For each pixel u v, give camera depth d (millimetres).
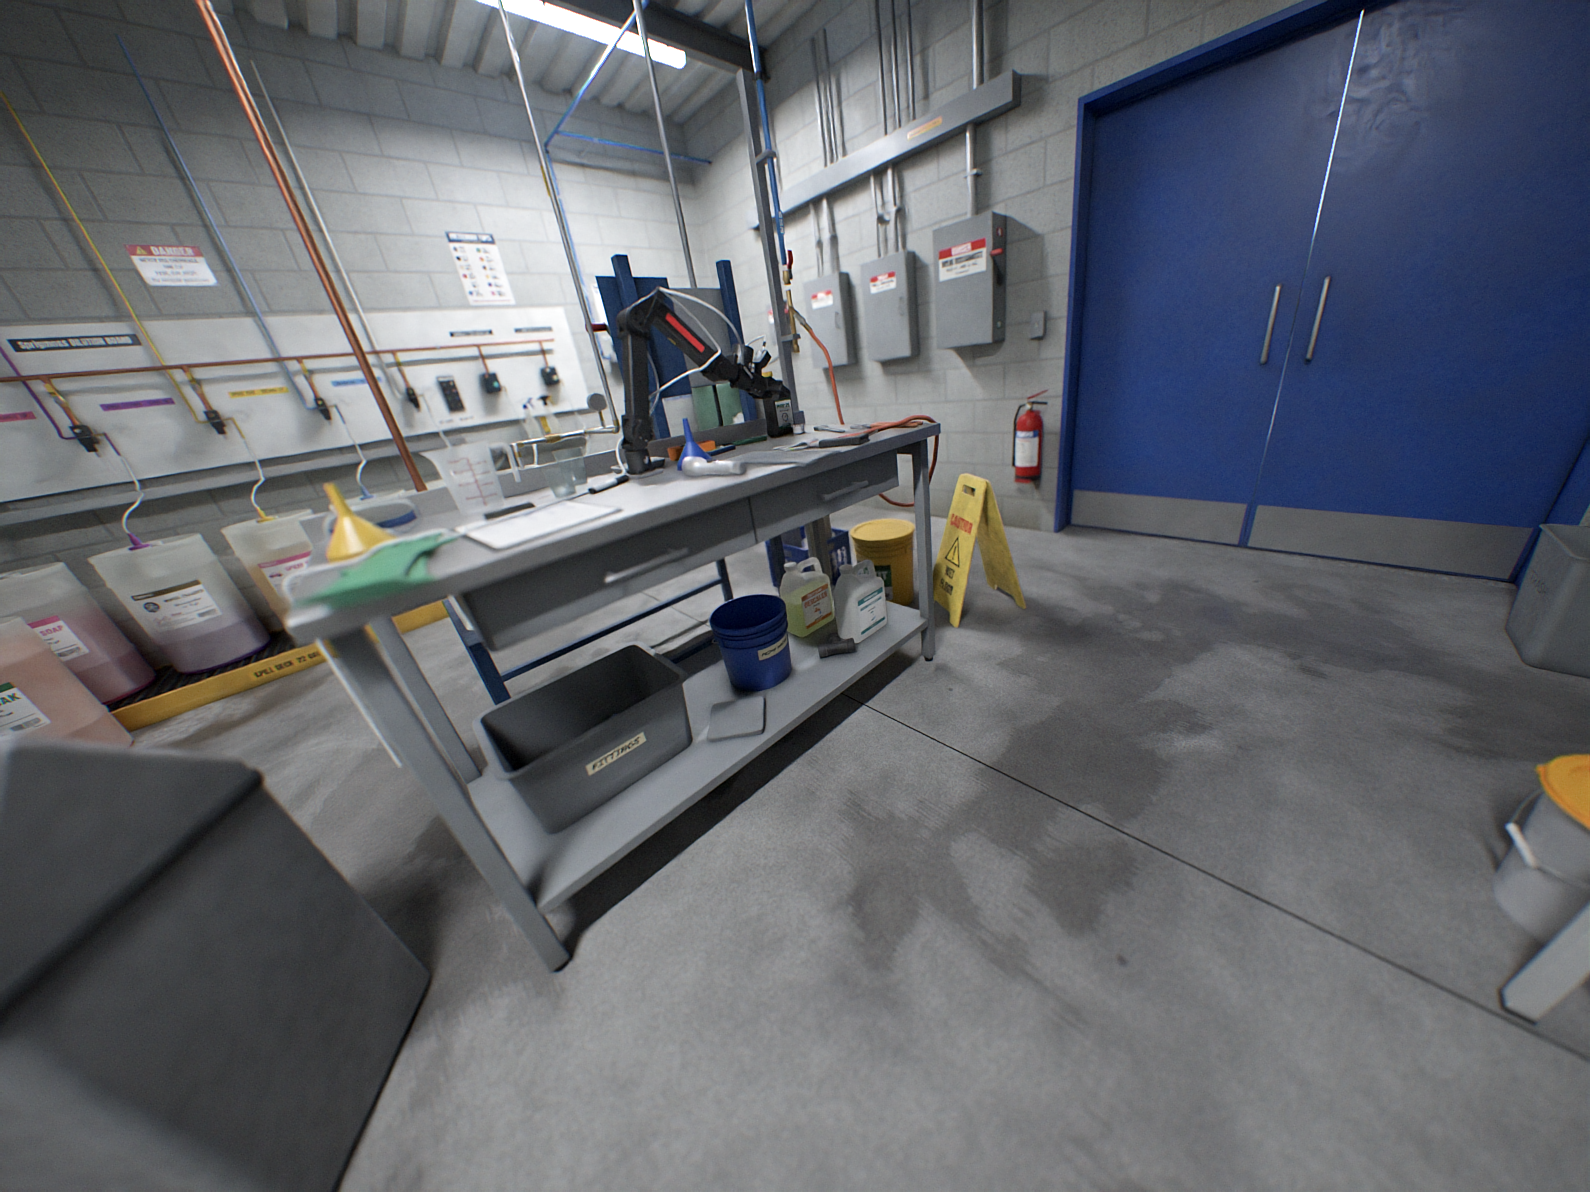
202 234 2261
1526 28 1364
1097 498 2814
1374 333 1820
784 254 1656
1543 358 1566
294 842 766
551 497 1129
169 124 2122
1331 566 2116
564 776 1038
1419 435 1835
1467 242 1588
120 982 530
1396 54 1542
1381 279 1756
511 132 3032
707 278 4216
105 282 2094
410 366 2916
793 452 1240
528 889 946
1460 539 1856
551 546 763
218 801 670
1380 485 1965
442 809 756
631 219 3668
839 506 1284
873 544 2136
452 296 3009
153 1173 537
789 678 1524
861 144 2832
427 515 1117
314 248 1034
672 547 957
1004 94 2169
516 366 3321
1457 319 1665
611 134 3439
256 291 2425
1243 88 1813
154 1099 533
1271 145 1821
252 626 2429
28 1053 453
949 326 2726
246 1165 601
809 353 3770
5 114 1835
